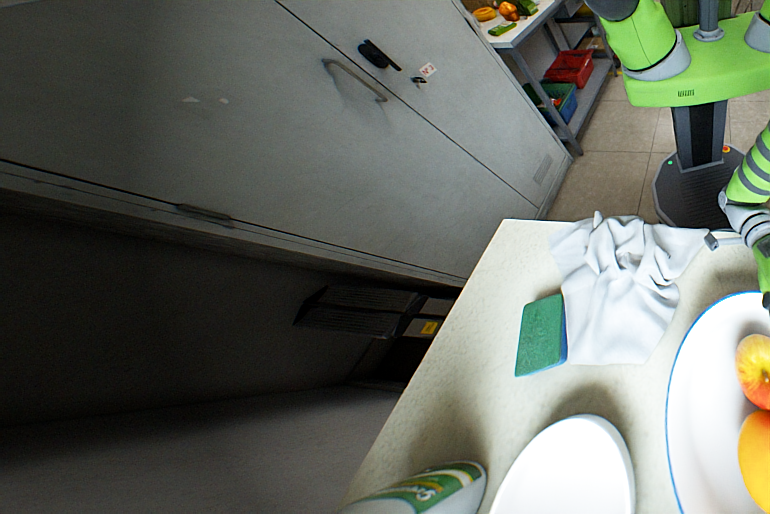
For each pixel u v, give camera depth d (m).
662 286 0.424
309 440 0.579
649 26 0.495
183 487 0.406
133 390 0.632
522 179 1.301
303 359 0.899
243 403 0.734
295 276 0.877
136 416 0.603
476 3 1.318
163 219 0.444
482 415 0.343
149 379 0.650
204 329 0.719
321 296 0.899
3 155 0.342
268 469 0.469
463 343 0.398
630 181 1.642
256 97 0.532
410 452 0.325
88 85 0.388
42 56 0.361
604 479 0.295
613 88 2.332
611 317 0.402
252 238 0.532
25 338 0.530
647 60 0.534
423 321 0.881
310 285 0.911
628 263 0.440
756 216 0.393
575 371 0.366
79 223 0.527
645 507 0.285
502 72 1.160
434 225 0.886
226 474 0.445
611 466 0.301
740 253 0.458
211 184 0.486
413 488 0.254
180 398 0.689
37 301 0.539
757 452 0.260
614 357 0.365
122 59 0.410
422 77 0.838
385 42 0.741
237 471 0.455
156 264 0.655
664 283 0.420
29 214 0.491
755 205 0.441
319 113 0.619
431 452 0.324
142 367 0.641
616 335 0.387
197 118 0.472
